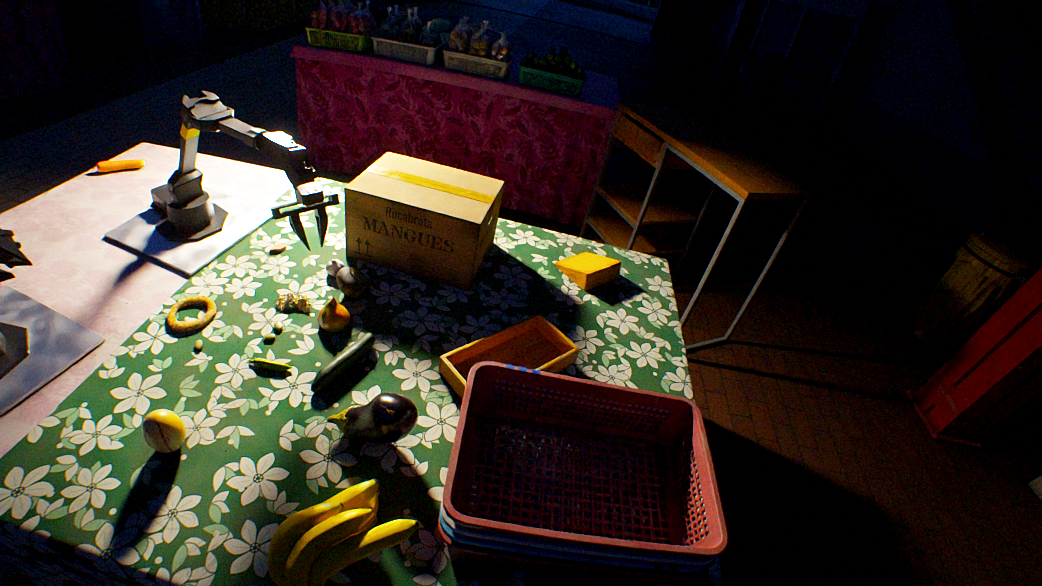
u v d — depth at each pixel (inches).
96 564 24.75
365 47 112.65
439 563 29.31
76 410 31.23
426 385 40.91
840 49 347.48
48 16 138.20
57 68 144.70
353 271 46.79
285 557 24.72
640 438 35.99
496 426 34.63
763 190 76.21
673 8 726.12
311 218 57.23
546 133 116.13
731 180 76.57
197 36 213.25
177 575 24.87
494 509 31.86
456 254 49.28
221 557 26.37
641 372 47.10
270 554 24.68
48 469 27.50
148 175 58.44
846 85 345.82
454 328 47.10
